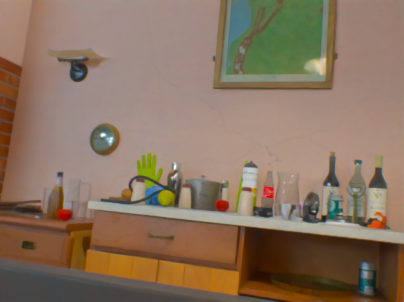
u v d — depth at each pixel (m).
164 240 1.545
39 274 0.190
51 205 1.897
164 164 2.136
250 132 2.031
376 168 1.836
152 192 1.683
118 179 2.199
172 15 2.266
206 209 1.848
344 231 1.357
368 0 1.968
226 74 2.106
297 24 2.040
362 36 1.948
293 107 1.989
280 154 1.970
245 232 1.507
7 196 2.388
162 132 2.169
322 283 1.699
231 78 2.095
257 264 1.848
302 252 1.845
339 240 1.808
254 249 1.739
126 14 2.355
